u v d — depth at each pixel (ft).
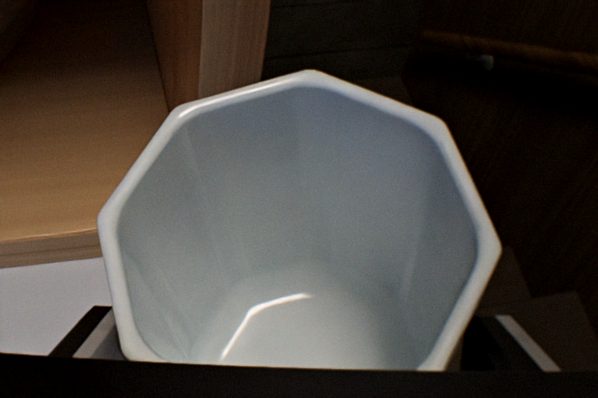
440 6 7.104
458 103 7.021
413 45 7.855
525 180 5.990
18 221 1.013
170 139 0.543
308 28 7.614
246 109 0.551
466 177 0.473
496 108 6.328
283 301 0.788
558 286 5.641
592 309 5.195
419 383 0.300
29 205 1.027
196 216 0.637
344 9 7.451
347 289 0.771
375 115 0.523
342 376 0.310
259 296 0.792
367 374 0.310
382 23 7.651
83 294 1.020
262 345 0.771
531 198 5.926
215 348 0.777
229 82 0.803
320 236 0.727
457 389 0.292
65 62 1.170
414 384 0.299
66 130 1.096
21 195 1.036
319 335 0.763
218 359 0.774
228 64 0.782
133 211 0.542
